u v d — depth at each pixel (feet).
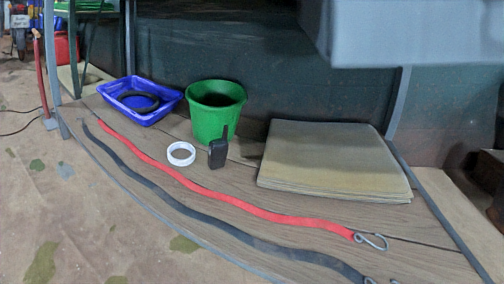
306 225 0.445
